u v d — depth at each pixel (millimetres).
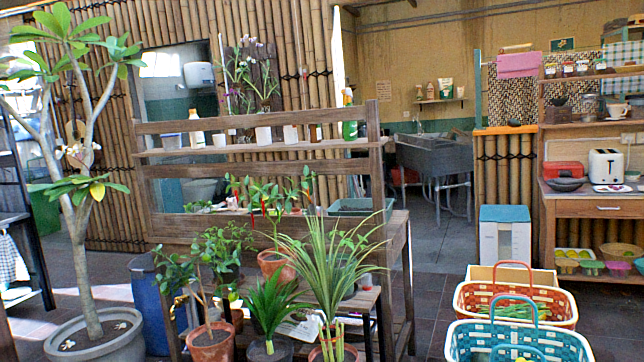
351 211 2121
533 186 3087
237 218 2089
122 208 4546
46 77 2228
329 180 3627
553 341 1541
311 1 3340
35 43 4452
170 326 2415
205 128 2041
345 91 1809
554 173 2776
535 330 1557
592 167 2655
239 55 3630
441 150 4336
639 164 2777
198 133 2139
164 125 2123
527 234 2711
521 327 1575
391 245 1933
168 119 6039
